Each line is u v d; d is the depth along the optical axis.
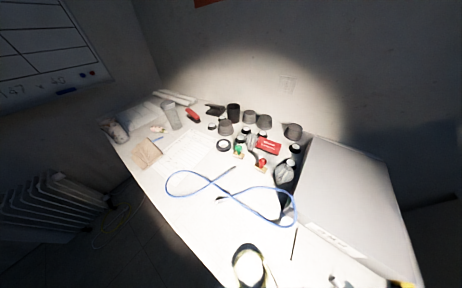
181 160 0.512
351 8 0.297
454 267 0.299
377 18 0.280
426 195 0.426
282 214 0.333
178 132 0.664
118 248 0.818
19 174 0.654
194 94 1.021
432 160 0.362
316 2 0.330
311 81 0.471
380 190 0.292
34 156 0.685
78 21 0.641
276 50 0.480
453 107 0.279
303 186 0.325
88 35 0.697
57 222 0.705
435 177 0.380
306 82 0.485
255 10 0.434
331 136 0.548
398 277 0.183
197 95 1.005
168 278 0.696
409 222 0.455
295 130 0.532
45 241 0.680
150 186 0.424
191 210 0.358
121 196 1.138
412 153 0.388
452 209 0.353
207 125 0.695
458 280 0.283
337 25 0.333
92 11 0.669
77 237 0.869
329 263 0.243
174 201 0.381
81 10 0.633
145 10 0.762
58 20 0.576
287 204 0.321
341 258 0.246
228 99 0.825
